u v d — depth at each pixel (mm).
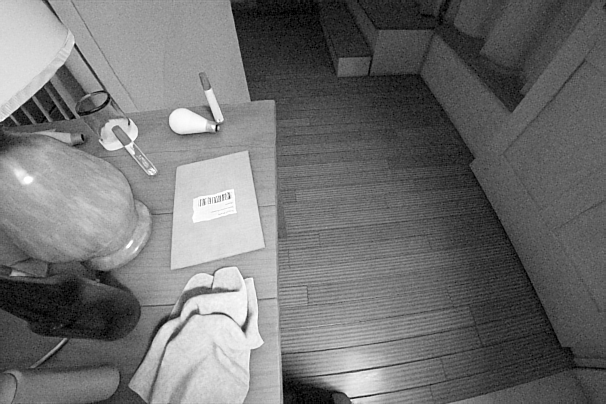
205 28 836
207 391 266
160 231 396
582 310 764
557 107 859
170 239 388
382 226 1190
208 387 268
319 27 2597
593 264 744
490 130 1305
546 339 862
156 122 563
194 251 369
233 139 525
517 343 863
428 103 1779
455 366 832
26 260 357
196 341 273
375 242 1140
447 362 841
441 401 768
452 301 974
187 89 940
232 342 280
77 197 257
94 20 604
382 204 1265
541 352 836
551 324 886
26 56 146
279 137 1565
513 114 1063
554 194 896
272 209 422
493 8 1381
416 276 1042
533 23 1084
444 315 942
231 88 1071
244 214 410
